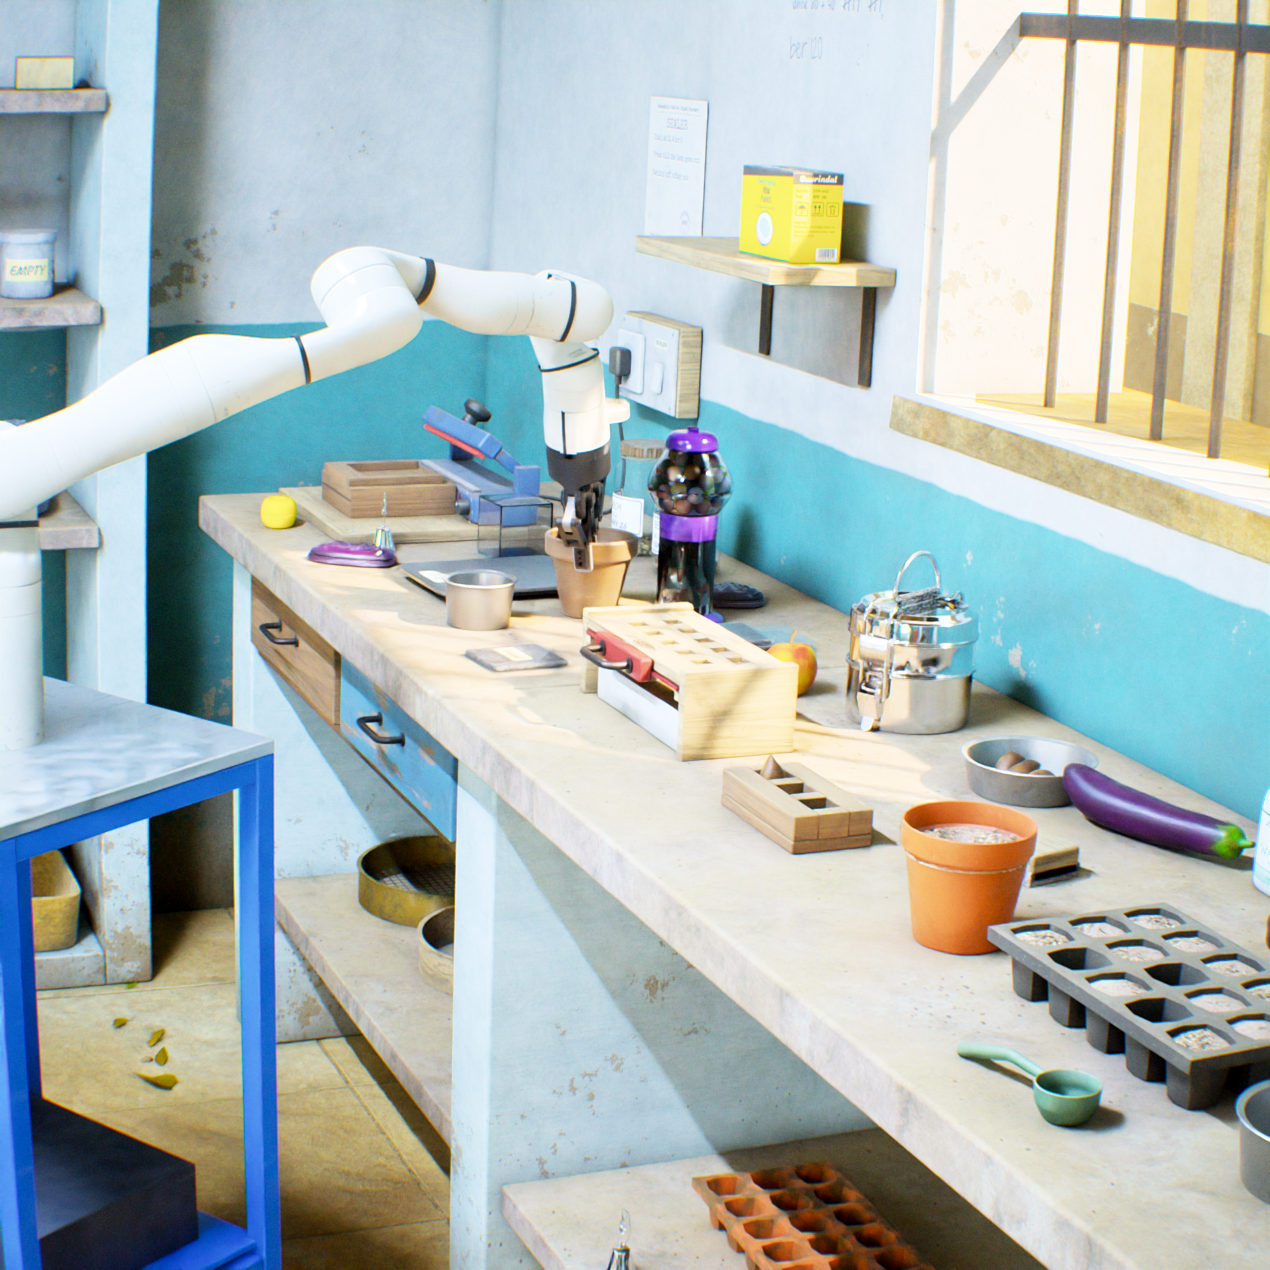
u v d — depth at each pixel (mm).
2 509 2325
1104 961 1759
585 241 3742
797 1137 2821
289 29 3907
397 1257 3039
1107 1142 1555
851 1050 1716
